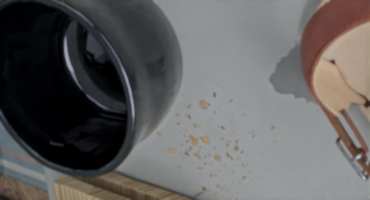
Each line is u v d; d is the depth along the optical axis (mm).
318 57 178
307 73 189
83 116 303
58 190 351
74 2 198
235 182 311
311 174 278
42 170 1678
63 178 353
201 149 311
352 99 225
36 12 259
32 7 245
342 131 205
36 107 280
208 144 306
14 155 1722
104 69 303
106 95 311
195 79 286
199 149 312
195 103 295
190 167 325
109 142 278
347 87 230
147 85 219
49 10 271
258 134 283
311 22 195
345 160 262
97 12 202
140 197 343
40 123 276
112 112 308
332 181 273
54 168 256
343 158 262
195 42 273
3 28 240
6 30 245
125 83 201
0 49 251
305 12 233
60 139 276
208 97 288
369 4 172
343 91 225
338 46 224
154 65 224
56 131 280
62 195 352
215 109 290
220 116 290
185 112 303
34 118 275
